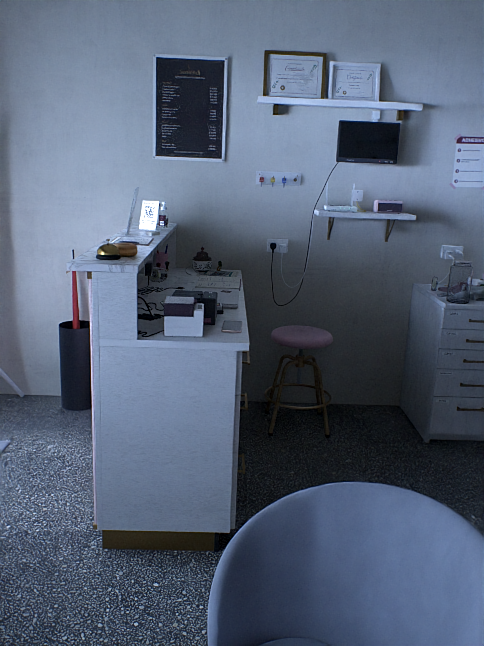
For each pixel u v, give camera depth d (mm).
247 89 3243
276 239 3418
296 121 3290
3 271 3454
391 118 3298
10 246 3420
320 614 1229
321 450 3077
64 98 3232
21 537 2269
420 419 3316
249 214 3408
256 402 3671
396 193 3399
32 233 3405
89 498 2551
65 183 3341
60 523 2367
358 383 3675
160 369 2052
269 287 3515
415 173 3374
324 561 1213
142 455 2129
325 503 1207
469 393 3131
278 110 3274
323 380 3665
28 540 2253
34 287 3481
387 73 3240
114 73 3207
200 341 2037
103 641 1794
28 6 3118
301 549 1216
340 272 3503
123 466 2138
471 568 1002
